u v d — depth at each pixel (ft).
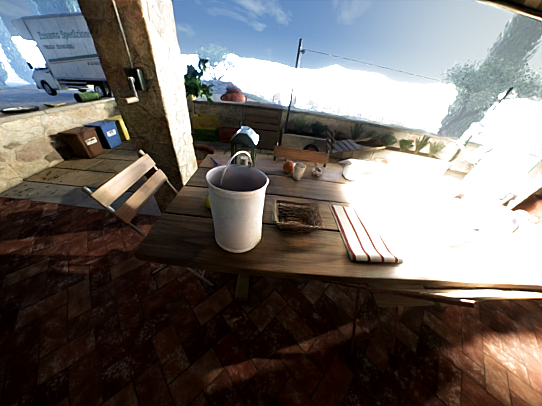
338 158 11.125
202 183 2.767
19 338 2.523
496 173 4.054
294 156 3.880
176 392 2.362
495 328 3.408
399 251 2.001
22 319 2.738
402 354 2.990
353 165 3.112
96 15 2.191
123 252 4.197
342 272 1.711
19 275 3.338
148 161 2.947
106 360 2.528
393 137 10.676
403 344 3.128
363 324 3.411
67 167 7.211
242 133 2.520
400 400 2.458
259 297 3.733
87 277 3.559
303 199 2.685
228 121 11.682
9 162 5.692
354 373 2.740
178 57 3.245
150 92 2.932
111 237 4.511
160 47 2.675
